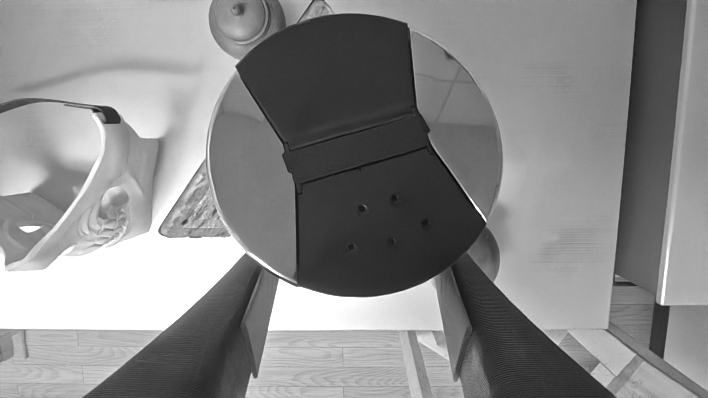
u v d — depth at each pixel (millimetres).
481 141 65
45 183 427
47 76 409
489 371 63
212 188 61
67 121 416
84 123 416
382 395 1333
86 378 1348
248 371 76
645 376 419
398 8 392
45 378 1352
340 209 61
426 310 440
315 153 63
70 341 1328
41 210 412
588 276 431
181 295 444
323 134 64
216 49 402
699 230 414
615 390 427
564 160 412
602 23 390
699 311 1094
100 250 438
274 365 1325
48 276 444
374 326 445
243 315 75
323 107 65
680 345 1162
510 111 405
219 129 63
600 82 399
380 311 442
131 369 60
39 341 1330
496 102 404
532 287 434
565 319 439
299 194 63
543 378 59
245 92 65
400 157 64
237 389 69
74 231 335
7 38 404
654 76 438
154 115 413
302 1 393
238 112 64
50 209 421
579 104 403
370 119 65
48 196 429
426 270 60
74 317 451
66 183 427
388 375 1322
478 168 64
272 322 447
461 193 63
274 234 60
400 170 63
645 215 456
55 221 410
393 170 63
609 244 425
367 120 65
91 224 347
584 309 436
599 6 387
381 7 392
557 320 439
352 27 69
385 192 62
